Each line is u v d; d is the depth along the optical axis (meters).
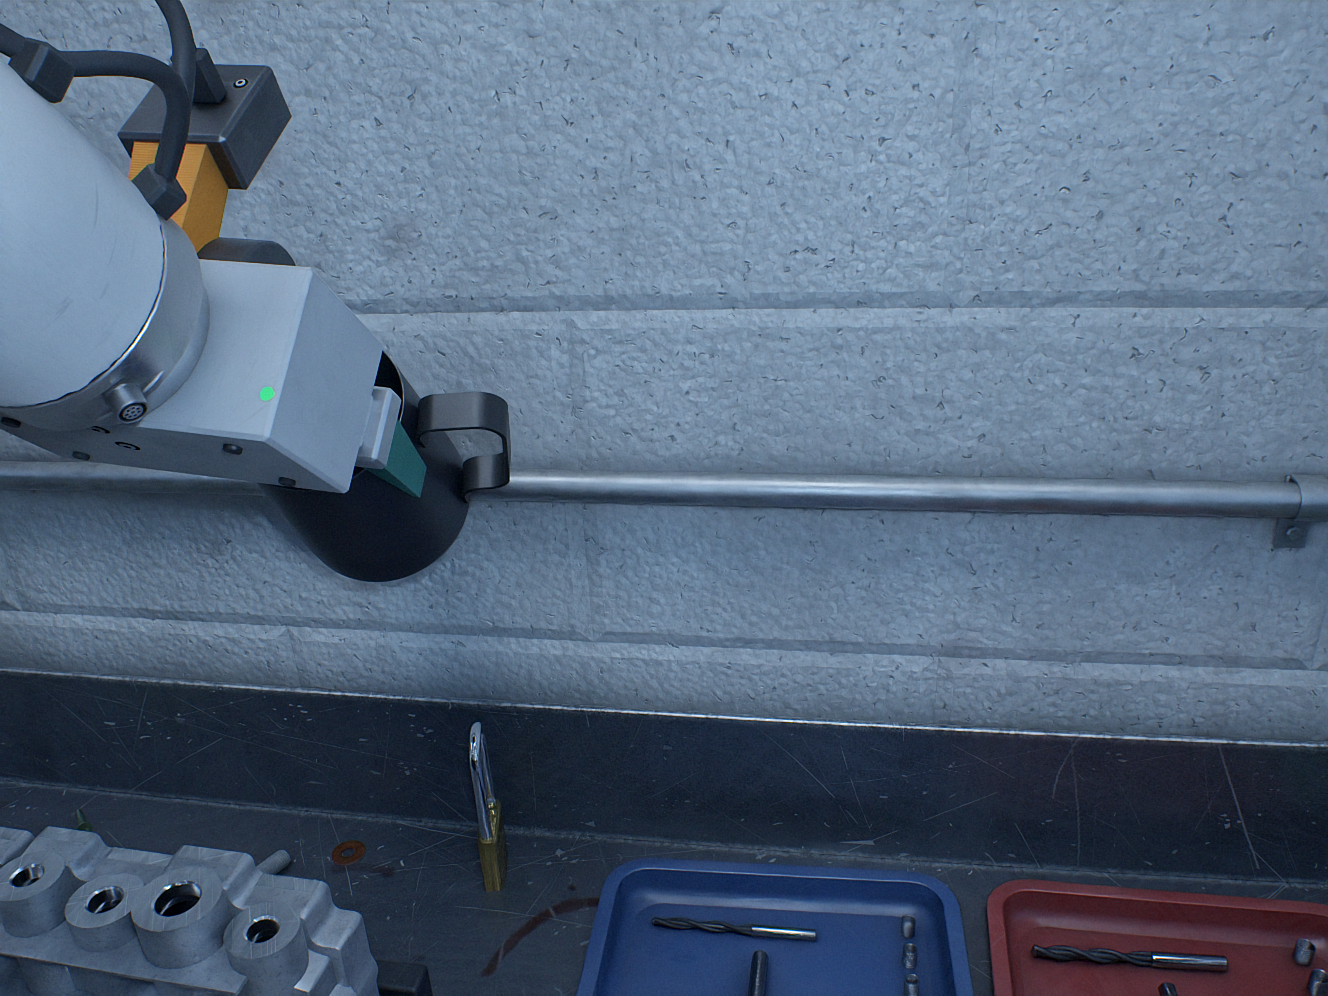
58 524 0.664
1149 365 0.509
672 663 0.625
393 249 0.551
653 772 0.639
